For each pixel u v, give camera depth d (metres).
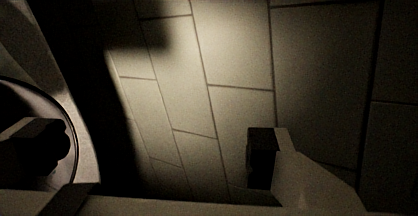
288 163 0.077
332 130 0.300
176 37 0.357
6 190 0.055
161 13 0.350
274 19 0.271
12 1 0.283
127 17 0.390
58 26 0.510
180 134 0.467
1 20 0.277
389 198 0.304
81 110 0.650
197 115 0.416
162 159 0.550
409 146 0.261
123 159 0.660
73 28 0.485
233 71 0.334
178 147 0.492
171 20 0.346
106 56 0.471
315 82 0.282
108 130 0.622
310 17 0.251
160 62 0.400
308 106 0.301
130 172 0.677
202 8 0.311
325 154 0.322
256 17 0.281
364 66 0.247
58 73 0.336
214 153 0.442
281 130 0.093
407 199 0.292
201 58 0.354
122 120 0.559
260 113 0.345
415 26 0.211
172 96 0.426
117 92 0.513
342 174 0.323
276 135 0.090
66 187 0.054
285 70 0.294
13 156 0.090
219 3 0.296
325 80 0.275
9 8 0.282
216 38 0.323
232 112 0.371
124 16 0.392
